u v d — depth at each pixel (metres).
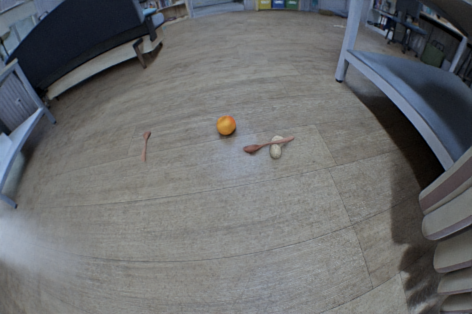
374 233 0.441
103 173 0.648
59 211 0.520
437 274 0.284
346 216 0.491
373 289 0.335
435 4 0.405
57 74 1.107
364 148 0.647
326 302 0.342
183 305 0.358
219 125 0.678
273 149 0.617
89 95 1.219
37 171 0.687
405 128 0.709
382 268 0.367
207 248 0.466
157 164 0.662
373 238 0.432
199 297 0.376
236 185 0.589
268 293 0.379
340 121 0.750
